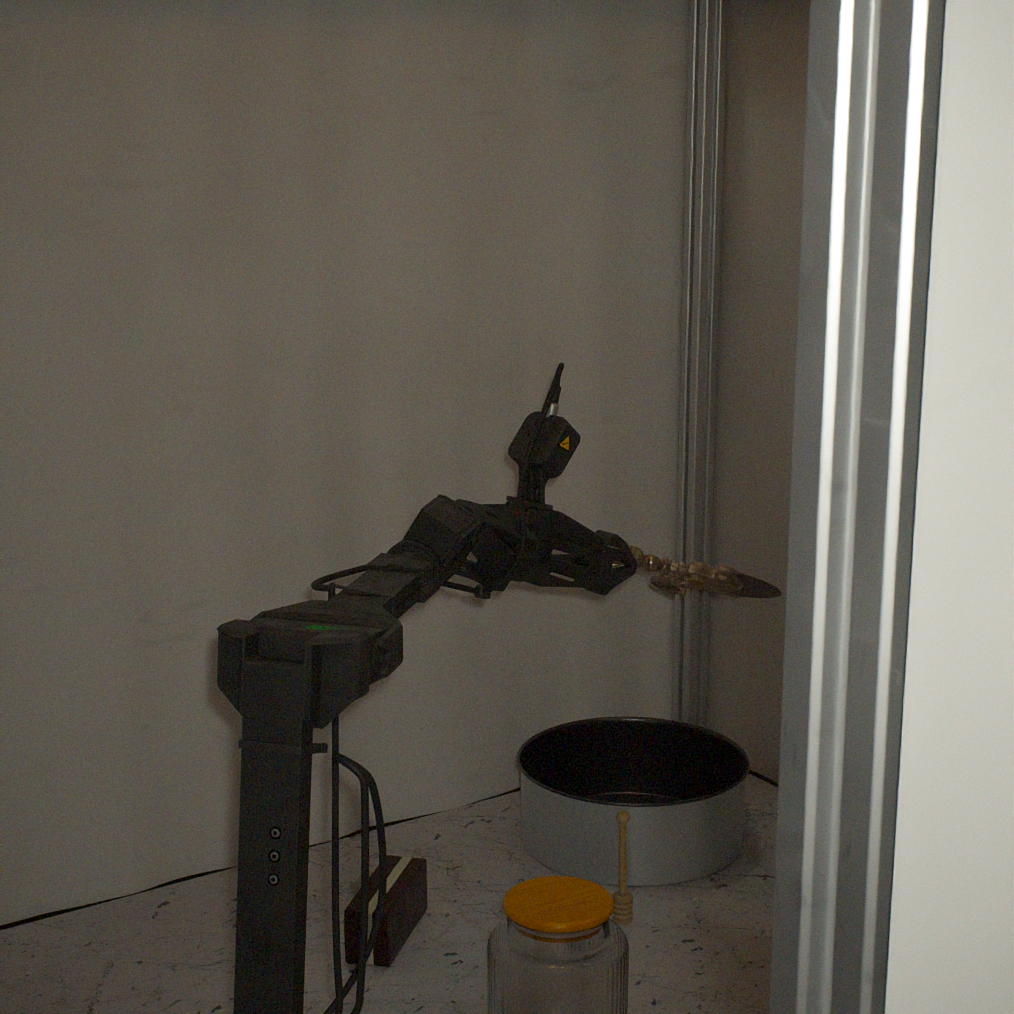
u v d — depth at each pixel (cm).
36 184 159.2
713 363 202.6
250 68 168.4
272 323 175.1
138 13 161.5
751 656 206.4
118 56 161.2
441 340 185.7
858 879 37.5
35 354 162.4
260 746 115.2
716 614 210.0
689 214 198.9
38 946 168.4
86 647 170.9
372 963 164.8
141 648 174.3
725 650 209.5
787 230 192.0
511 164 186.8
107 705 173.2
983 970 39.1
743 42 193.2
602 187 193.4
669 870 180.2
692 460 204.3
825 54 35.0
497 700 199.7
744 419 201.3
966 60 32.9
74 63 158.9
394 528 187.7
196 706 179.0
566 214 191.8
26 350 161.9
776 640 202.6
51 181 159.8
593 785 201.7
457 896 178.4
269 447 177.7
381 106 176.8
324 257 176.7
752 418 200.4
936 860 37.3
